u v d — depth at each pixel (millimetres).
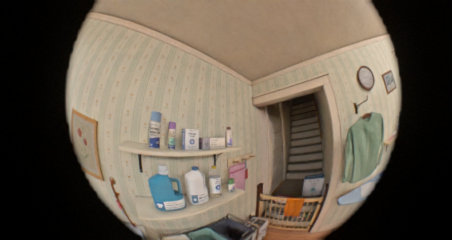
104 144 197
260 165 1203
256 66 1187
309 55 921
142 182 298
